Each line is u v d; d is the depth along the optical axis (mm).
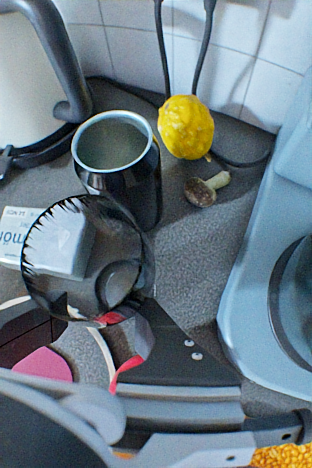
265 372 175
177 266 250
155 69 294
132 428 62
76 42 296
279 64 208
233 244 254
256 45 201
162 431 61
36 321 124
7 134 253
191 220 265
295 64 197
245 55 219
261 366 177
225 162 279
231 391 70
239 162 271
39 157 286
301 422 60
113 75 336
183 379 75
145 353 123
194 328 230
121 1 212
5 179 301
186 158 278
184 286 244
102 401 50
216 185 260
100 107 330
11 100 215
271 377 173
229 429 61
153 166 169
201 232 260
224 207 268
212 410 64
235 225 261
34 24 133
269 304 190
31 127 255
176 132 238
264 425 61
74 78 187
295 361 173
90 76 339
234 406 65
